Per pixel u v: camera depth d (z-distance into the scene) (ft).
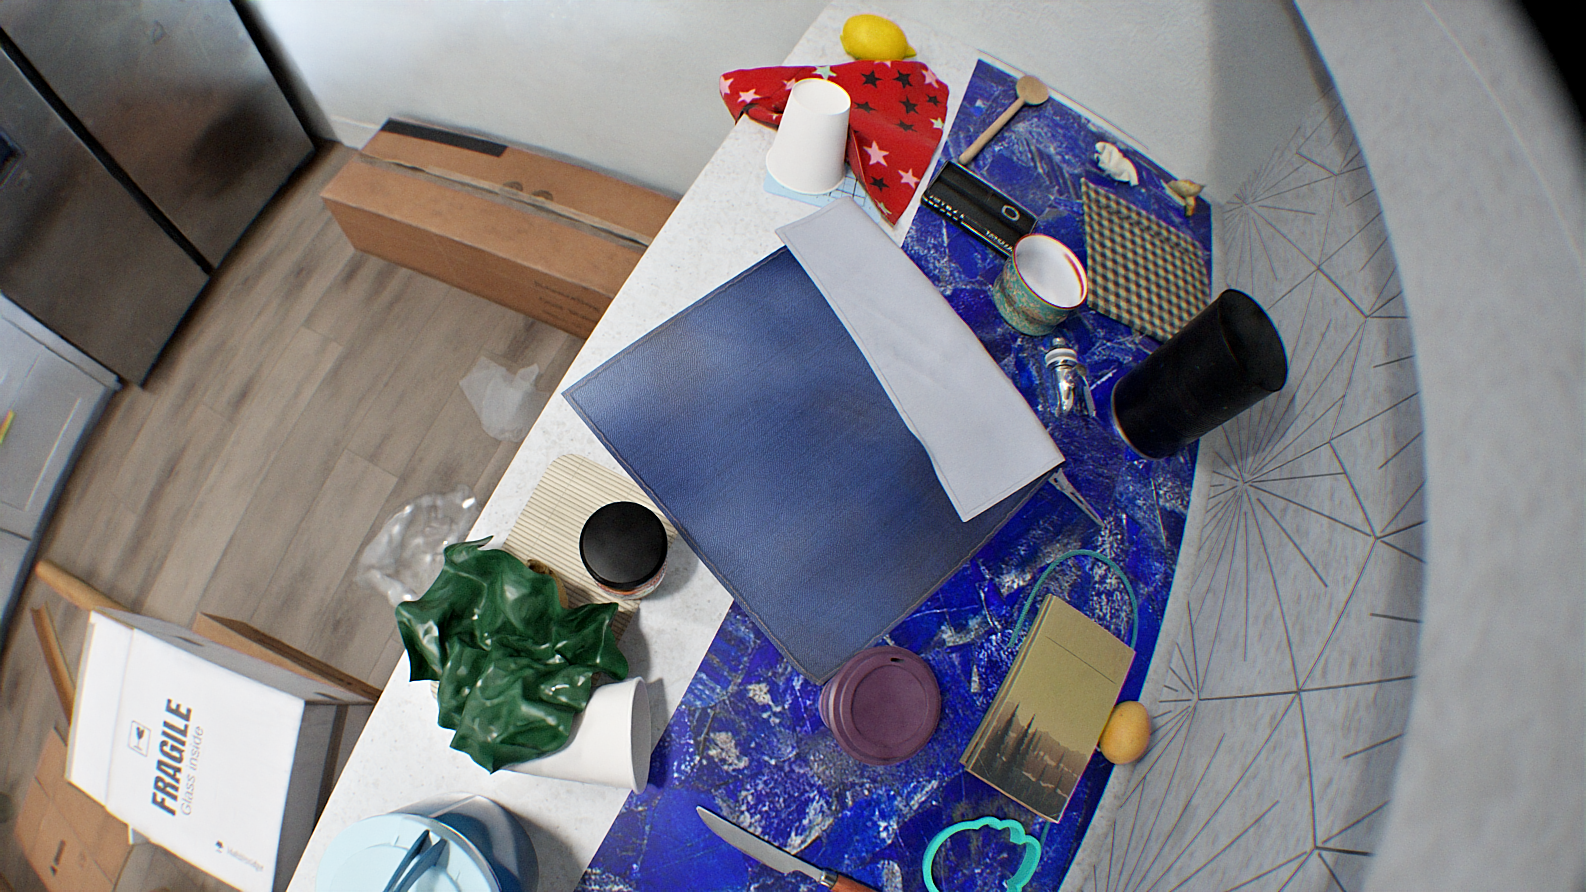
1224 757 1.333
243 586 5.088
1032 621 1.864
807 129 1.940
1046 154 2.264
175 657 3.335
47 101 2.890
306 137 5.564
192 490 5.299
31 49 2.320
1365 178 1.065
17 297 3.443
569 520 1.979
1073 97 2.349
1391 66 0.221
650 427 2.040
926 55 2.416
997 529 1.925
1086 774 1.750
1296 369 1.505
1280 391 1.589
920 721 1.463
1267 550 1.475
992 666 1.842
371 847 1.300
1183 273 2.113
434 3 3.700
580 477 2.005
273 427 5.385
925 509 1.947
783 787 1.799
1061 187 2.222
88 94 3.061
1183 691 1.671
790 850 1.758
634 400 2.061
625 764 1.572
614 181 4.763
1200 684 1.595
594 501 1.988
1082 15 1.901
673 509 1.969
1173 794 1.485
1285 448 1.501
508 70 4.206
